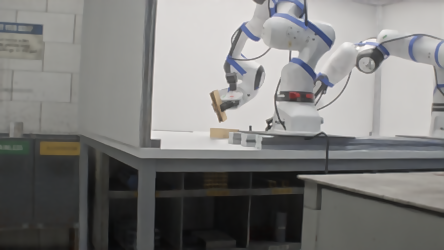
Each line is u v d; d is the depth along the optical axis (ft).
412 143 5.985
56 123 11.290
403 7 10.267
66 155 9.767
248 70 7.276
